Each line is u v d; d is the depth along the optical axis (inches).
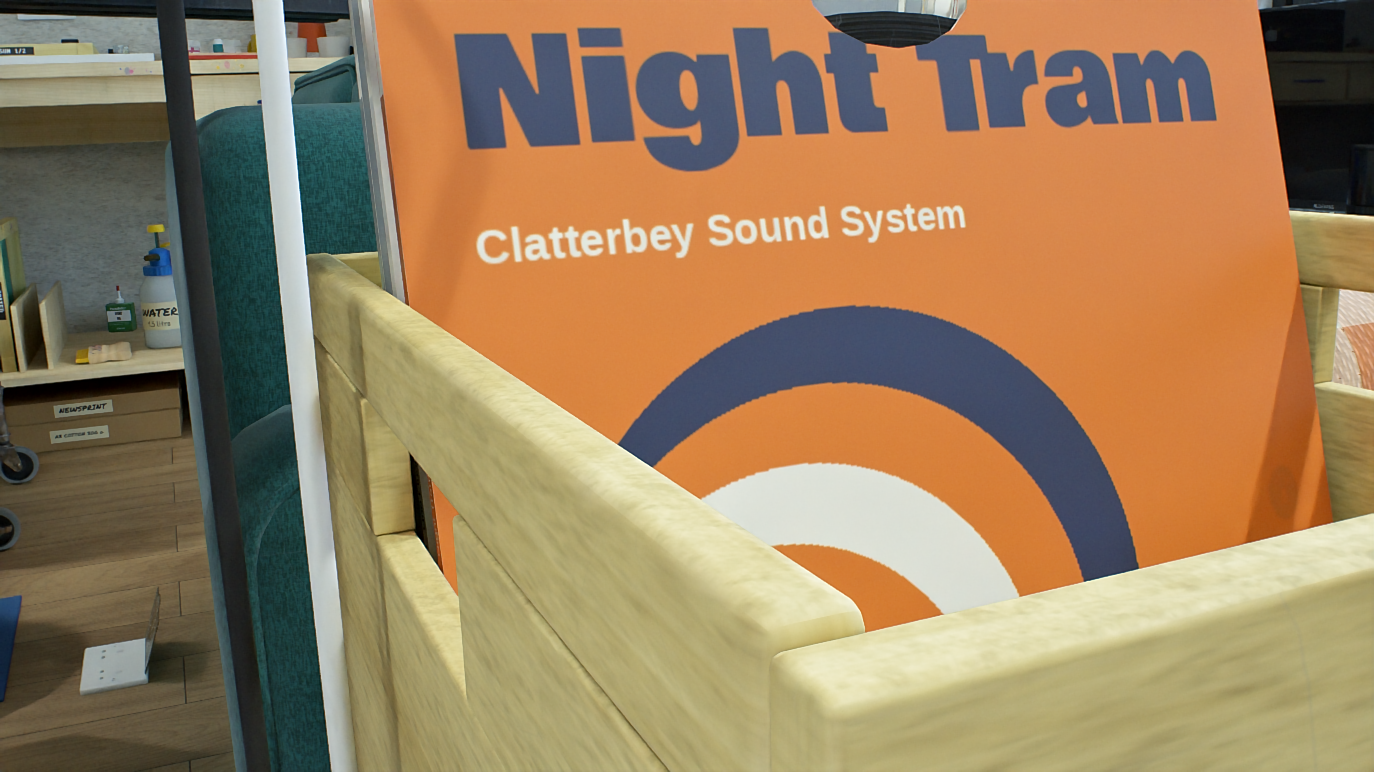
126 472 104.31
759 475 13.31
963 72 14.76
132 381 119.77
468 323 12.20
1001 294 14.74
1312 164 98.44
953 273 14.49
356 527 13.28
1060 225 15.16
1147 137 15.83
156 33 130.45
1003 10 15.07
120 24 128.86
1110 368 15.31
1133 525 15.27
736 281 13.37
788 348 13.56
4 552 84.66
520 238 12.47
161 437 115.50
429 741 10.23
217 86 108.89
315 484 10.94
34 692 62.82
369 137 13.26
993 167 14.83
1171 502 15.54
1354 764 4.42
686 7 13.38
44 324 109.45
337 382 13.38
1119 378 15.35
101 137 127.87
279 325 23.17
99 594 76.34
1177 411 15.69
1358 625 4.27
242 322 22.98
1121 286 15.47
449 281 12.15
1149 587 4.13
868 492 13.82
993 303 14.68
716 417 13.16
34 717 60.06
